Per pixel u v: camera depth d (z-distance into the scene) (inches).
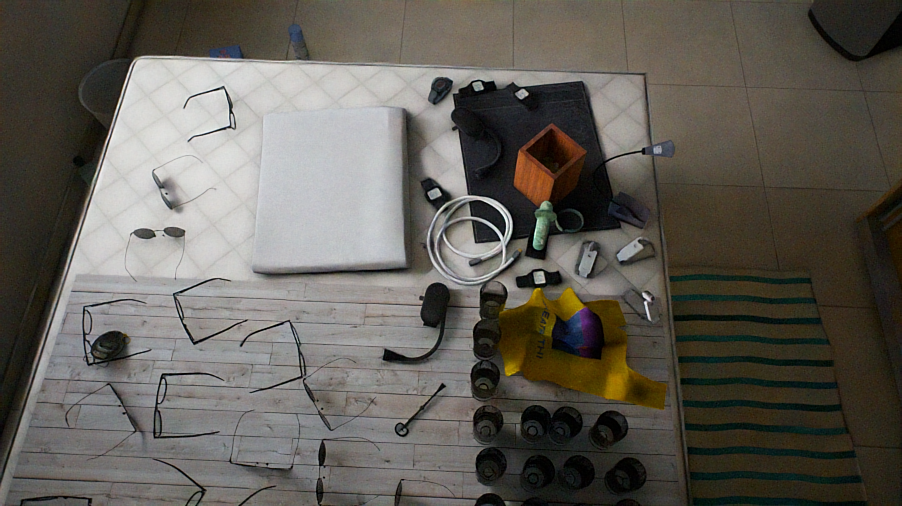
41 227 87.68
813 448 79.82
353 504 55.32
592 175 69.03
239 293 63.50
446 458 56.89
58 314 62.84
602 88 74.12
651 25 109.31
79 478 56.27
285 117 70.27
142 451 57.21
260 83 74.55
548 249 65.55
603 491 55.71
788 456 79.41
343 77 74.89
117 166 69.86
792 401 82.32
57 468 56.62
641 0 111.70
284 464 56.72
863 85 103.85
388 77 74.87
